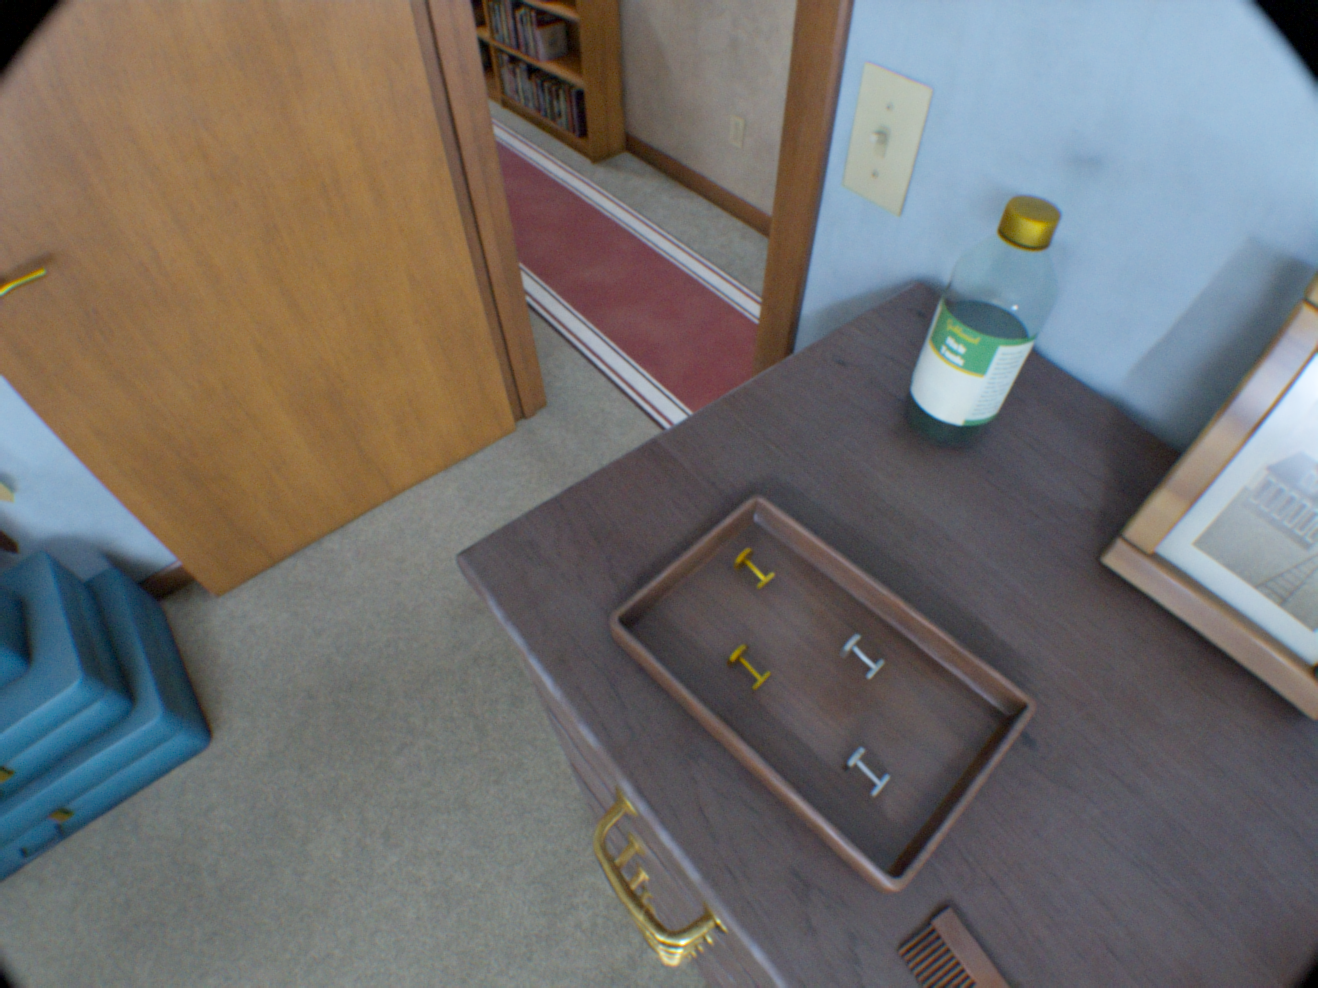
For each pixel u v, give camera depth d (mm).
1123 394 511
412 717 1529
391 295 1466
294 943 1257
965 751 355
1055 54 415
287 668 1599
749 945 310
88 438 1223
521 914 1296
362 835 1380
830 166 625
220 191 1107
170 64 928
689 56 2374
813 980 299
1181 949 295
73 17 782
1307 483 328
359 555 1779
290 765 1465
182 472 1409
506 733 1504
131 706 1324
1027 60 432
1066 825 334
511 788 1438
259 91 1041
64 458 1323
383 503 1876
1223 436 341
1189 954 293
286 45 1019
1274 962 284
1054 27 405
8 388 1160
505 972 1237
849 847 313
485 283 1651
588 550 435
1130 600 407
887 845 330
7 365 1040
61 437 1185
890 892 311
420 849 1366
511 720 1520
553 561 431
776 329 800
